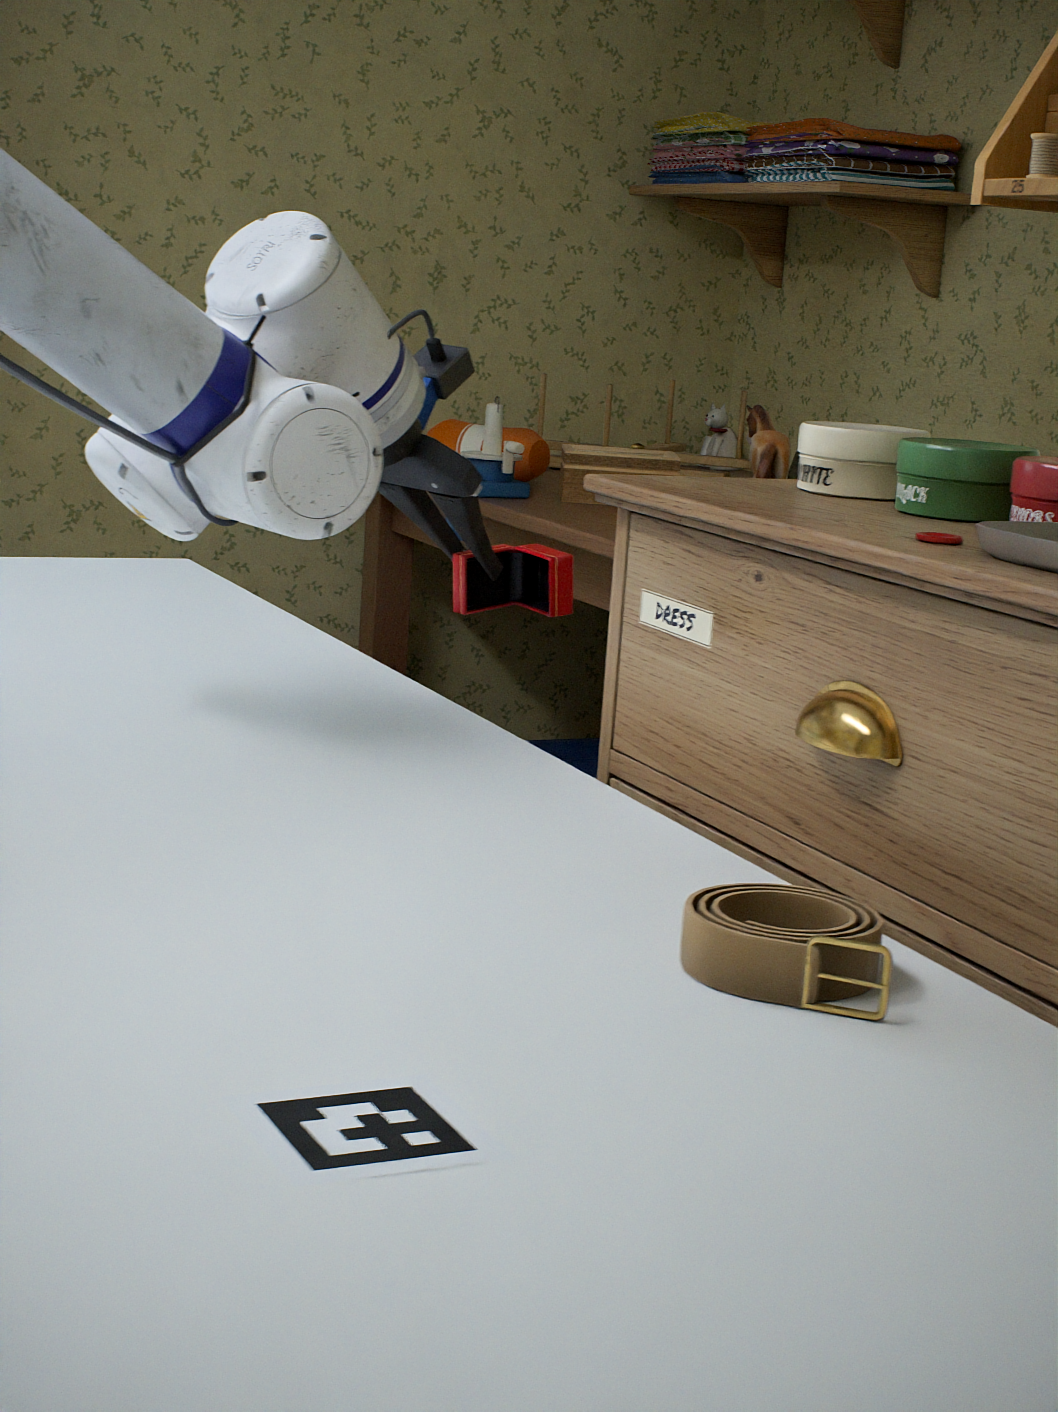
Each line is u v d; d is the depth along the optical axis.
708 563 1.439
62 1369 0.627
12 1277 0.680
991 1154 0.835
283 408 1.330
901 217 3.123
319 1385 0.628
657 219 3.607
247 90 3.271
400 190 3.407
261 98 3.283
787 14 3.544
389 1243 0.723
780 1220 0.762
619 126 3.542
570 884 1.168
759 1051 0.931
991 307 3.067
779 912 1.071
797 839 1.346
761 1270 0.722
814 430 1.515
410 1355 0.649
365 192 3.383
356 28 3.322
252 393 1.343
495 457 2.895
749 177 3.245
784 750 1.357
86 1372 0.626
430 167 3.420
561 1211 0.757
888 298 3.299
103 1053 0.875
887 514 1.413
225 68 3.250
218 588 2.123
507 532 2.959
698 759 1.457
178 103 3.231
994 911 1.165
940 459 1.391
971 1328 0.691
